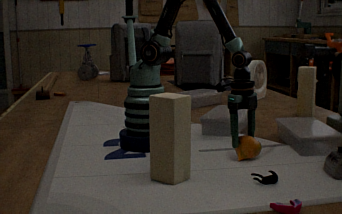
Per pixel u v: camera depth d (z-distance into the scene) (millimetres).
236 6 5710
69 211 837
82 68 3145
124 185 983
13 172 1078
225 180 1006
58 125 1632
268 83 5881
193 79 2606
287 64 6062
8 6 5220
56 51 5440
